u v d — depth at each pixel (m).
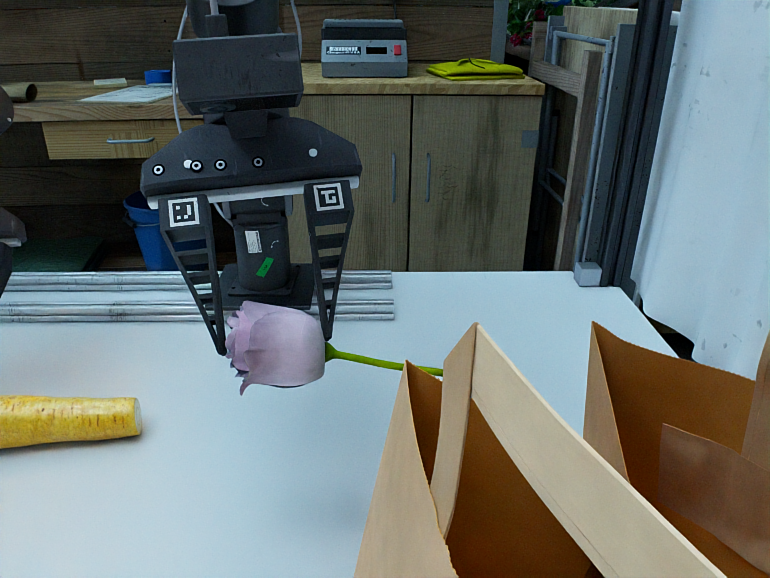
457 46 2.088
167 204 0.379
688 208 0.678
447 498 0.138
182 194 0.389
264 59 0.316
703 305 0.680
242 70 0.314
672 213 0.699
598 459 0.080
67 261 1.992
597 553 0.083
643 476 0.265
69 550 0.429
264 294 0.738
